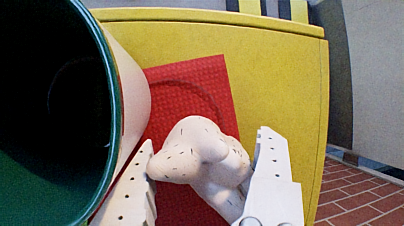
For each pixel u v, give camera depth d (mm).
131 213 62
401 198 519
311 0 1086
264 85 152
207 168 100
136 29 132
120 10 131
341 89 955
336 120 1017
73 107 122
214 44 143
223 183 99
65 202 63
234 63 146
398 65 609
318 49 158
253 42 148
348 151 938
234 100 148
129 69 66
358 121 859
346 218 483
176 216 147
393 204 497
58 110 119
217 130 101
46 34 78
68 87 120
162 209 145
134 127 67
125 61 63
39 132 102
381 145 727
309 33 158
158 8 136
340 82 956
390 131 678
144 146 101
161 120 140
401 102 616
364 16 725
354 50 827
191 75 141
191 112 143
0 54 65
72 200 63
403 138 616
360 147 854
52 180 80
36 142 96
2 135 73
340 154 1206
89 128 125
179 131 102
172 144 95
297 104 158
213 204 101
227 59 145
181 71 140
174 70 139
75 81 121
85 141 124
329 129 1082
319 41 159
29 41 75
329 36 978
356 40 803
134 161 90
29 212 54
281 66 153
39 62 94
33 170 79
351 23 810
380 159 733
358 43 795
